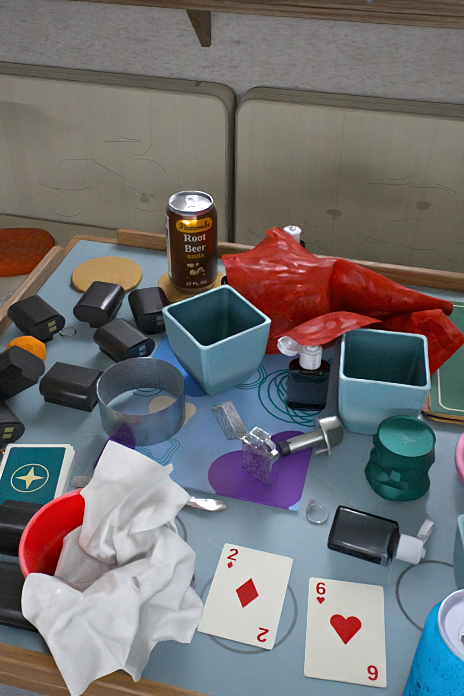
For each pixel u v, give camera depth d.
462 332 0.882
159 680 0.557
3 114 1.551
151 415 0.715
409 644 0.581
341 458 0.736
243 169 1.497
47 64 1.556
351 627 0.590
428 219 1.462
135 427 0.722
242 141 1.460
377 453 0.675
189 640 0.551
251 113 1.420
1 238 1.562
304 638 0.584
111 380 0.778
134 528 0.545
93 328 0.903
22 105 1.528
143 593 0.507
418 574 0.631
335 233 1.532
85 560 0.594
